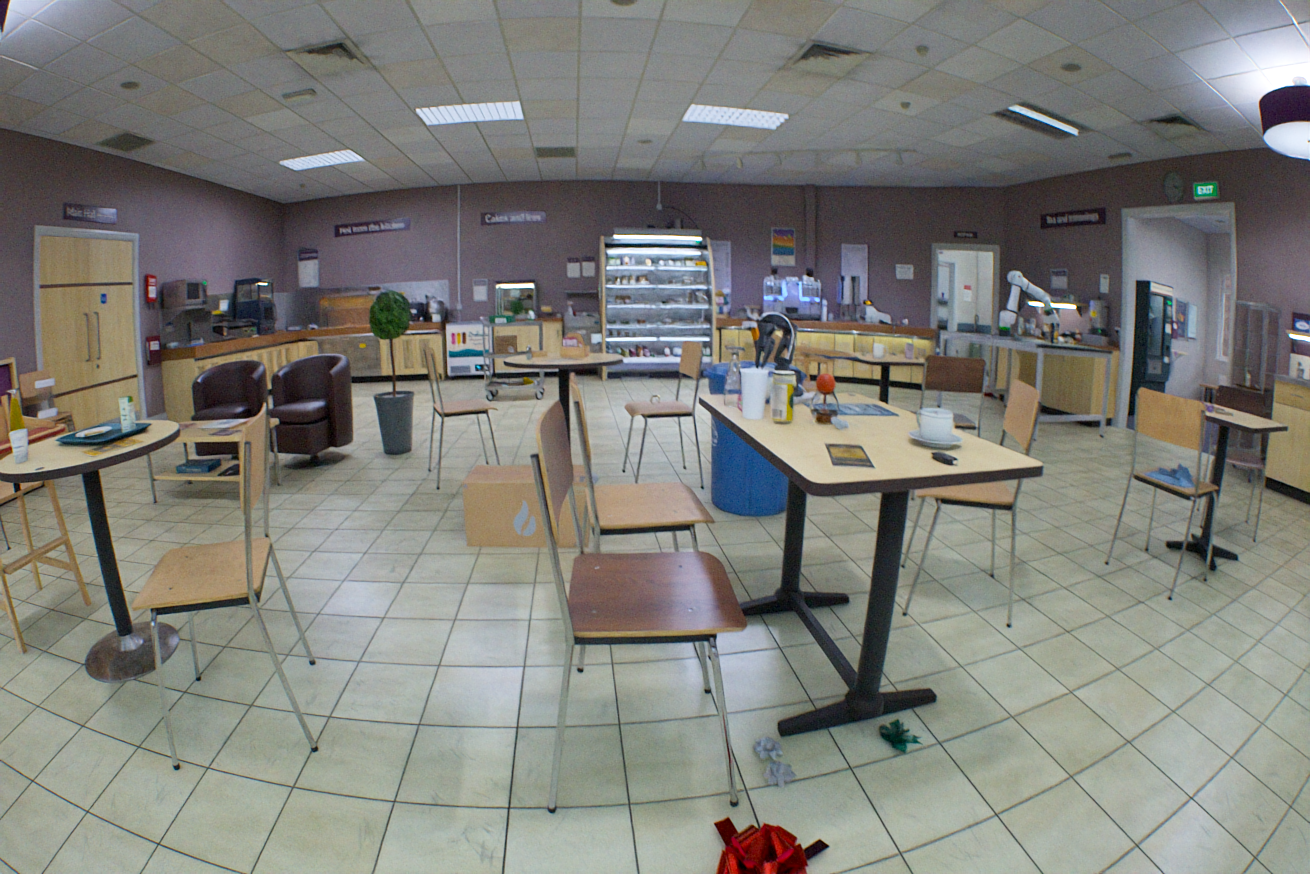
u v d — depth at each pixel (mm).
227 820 947
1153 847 718
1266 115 1744
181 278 5725
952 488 1976
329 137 5539
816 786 1228
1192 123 3004
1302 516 2075
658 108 5577
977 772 1164
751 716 1519
